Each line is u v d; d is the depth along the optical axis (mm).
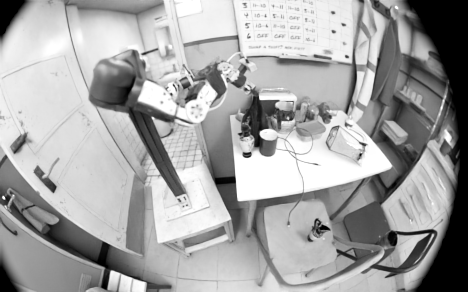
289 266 470
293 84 778
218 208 752
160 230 684
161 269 862
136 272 826
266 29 567
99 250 857
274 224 645
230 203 1267
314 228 491
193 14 535
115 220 809
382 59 439
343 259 641
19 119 205
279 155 619
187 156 1826
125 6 1009
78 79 641
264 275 597
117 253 946
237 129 813
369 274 422
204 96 373
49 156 393
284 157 606
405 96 437
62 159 484
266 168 579
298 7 443
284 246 549
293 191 479
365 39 385
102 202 743
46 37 244
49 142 402
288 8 460
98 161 820
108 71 203
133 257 931
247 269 817
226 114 948
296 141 669
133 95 270
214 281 778
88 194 633
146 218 1235
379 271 380
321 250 476
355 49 490
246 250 931
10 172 235
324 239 511
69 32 446
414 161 398
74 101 616
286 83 780
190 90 405
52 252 252
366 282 388
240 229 1070
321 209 634
